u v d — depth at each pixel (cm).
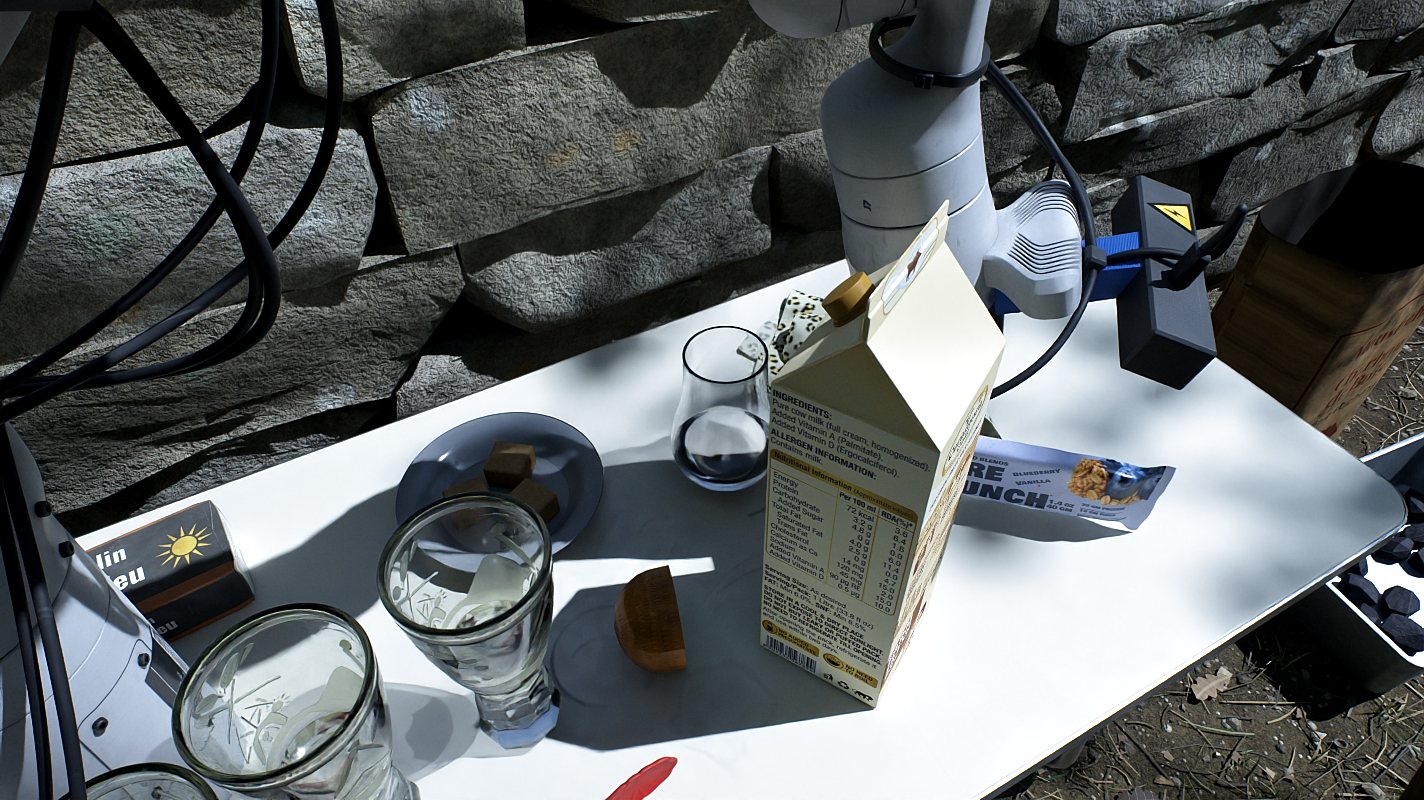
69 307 56.4
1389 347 108.9
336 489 58.9
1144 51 93.2
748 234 81.7
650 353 67.7
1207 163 118.8
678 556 54.8
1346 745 100.8
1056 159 44.1
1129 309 40.7
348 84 56.3
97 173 52.7
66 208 52.2
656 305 83.4
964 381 34.6
